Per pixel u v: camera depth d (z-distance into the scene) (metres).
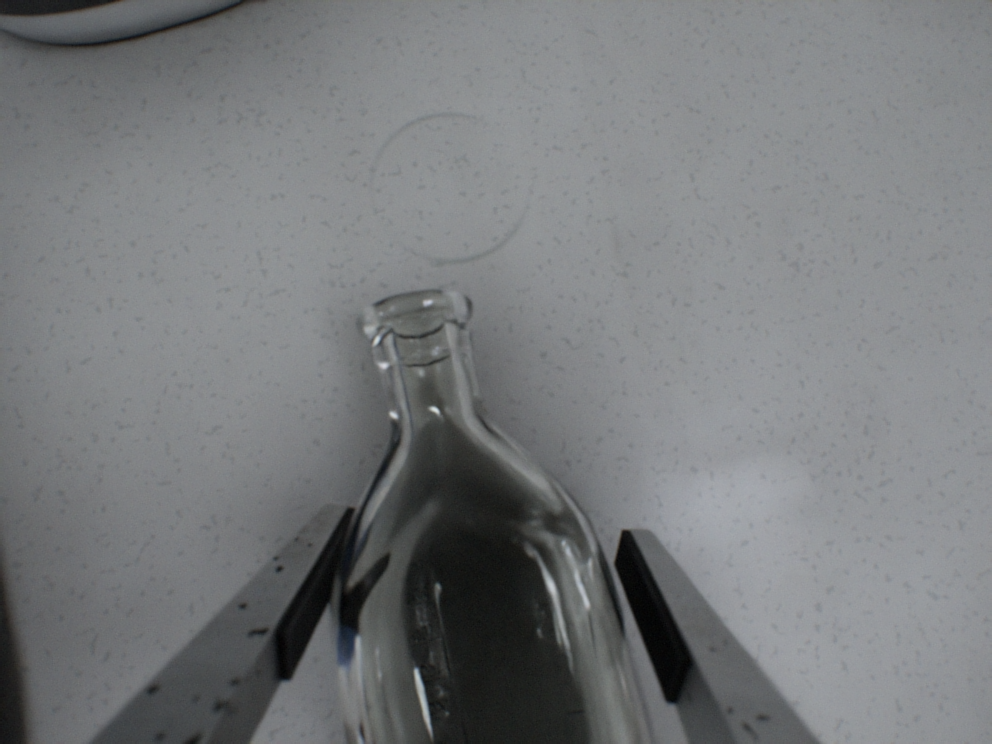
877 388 0.121
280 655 0.062
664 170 0.127
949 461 0.119
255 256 0.117
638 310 0.121
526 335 0.118
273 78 0.125
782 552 0.114
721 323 0.121
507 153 0.125
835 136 0.131
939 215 0.129
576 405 0.116
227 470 0.109
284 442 0.111
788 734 0.054
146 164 0.119
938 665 0.112
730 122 0.130
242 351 0.114
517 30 0.131
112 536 0.106
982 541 0.117
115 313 0.113
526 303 0.119
